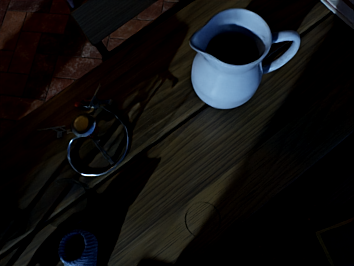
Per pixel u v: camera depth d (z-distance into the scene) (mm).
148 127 485
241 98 390
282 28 518
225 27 361
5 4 1547
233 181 449
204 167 459
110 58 528
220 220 434
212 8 542
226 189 447
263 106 480
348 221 411
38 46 1454
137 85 509
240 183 447
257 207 435
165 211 444
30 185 473
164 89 502
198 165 460
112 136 486
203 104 490
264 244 420
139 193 455
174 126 484
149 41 532
